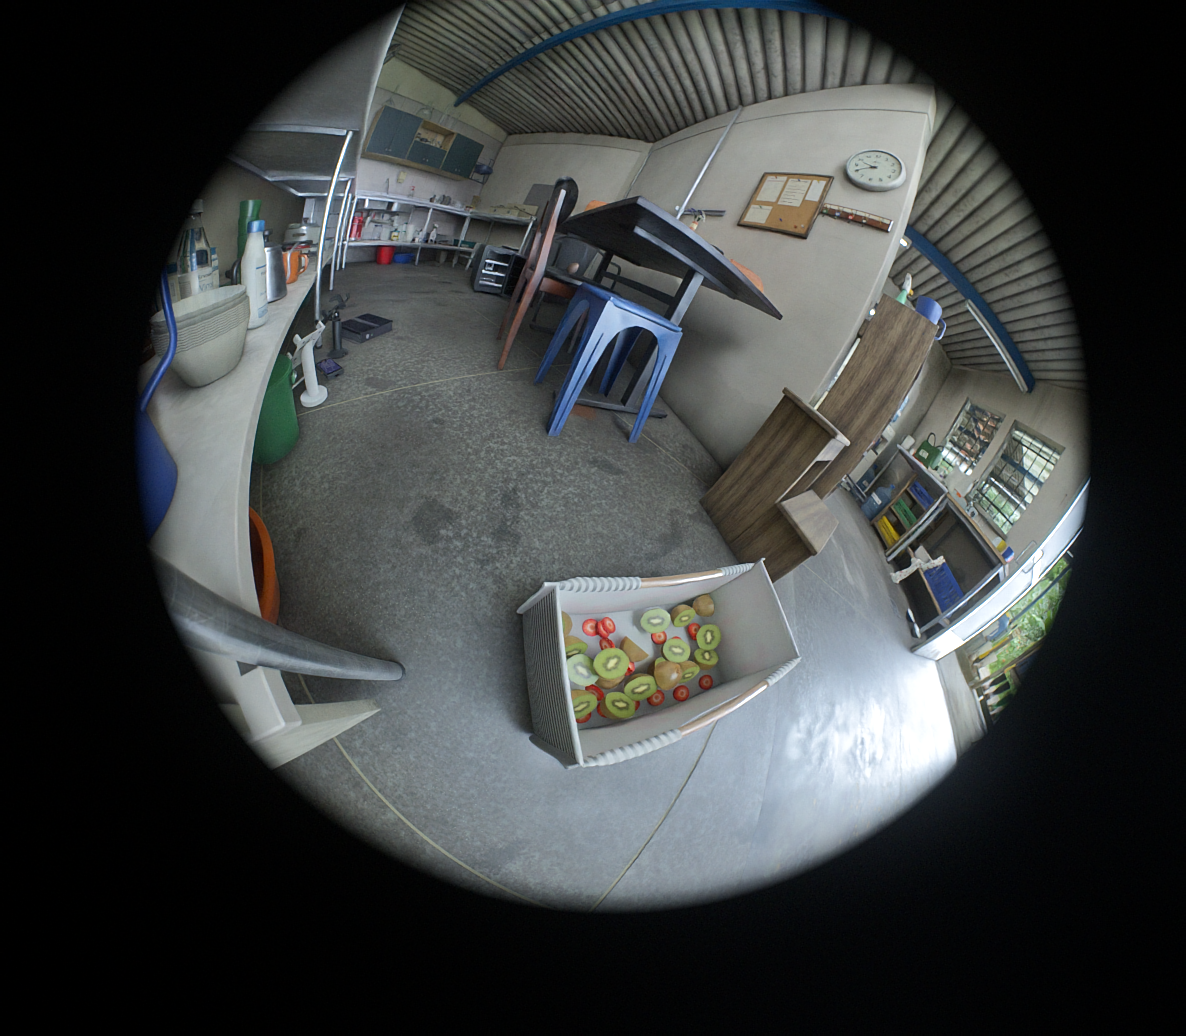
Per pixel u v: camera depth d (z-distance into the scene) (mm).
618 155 1883
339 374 514
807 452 542
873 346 578
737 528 699
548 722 160
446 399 703
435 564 351
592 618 403
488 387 854
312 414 373
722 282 837
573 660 293
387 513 364
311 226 358
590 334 656
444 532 408
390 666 148
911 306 1304
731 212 1025
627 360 1841
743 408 1041
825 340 710
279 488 212
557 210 665
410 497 420
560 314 2300
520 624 343
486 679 238
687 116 1043
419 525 388
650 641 392
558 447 768
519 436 730
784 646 267
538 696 201
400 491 415
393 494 400
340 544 257
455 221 2669
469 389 796
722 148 963
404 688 158
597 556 527
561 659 178
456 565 372
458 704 183
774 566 569
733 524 713
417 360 784
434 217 2301
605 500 677
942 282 674
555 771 140
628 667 307
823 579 742
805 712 259
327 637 133
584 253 1922
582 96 1042
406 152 1032
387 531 339
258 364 94
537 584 419
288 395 246
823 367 726
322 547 226
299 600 134
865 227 444
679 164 1360
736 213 997
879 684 284
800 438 563
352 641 160
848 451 678
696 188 1234
